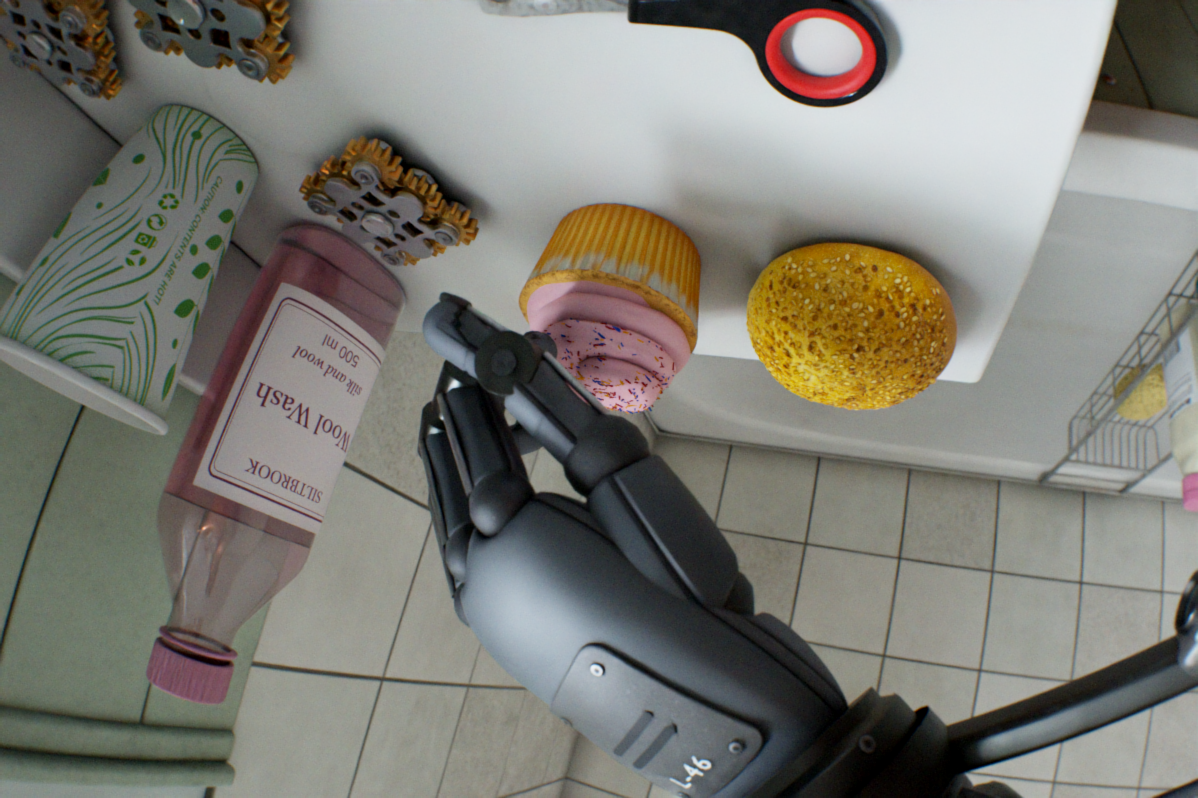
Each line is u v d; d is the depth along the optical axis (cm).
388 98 17.4
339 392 26.0
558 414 13.0
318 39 15.5
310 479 25.0
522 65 15.2
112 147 22.0
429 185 20.0
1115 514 78.1
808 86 12.8
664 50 13.6
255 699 36.6
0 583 21.1
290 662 39.5
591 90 15.5
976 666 78.3
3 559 21.3
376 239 22.8
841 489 96.6
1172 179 31.4
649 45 13.6
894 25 11.0
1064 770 66.8
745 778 11.0
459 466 13.4
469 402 14.4
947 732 10.1
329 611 42.9
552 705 12.7
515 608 12.1
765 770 10.8
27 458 22.4
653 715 11.1
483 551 12.5
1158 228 75.1
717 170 17.0
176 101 19.2
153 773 27.3
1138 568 73.5
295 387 24.1
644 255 18.8
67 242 16.4
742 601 11.9
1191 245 74.1
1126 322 80.8
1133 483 72.4
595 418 13.1
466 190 21.1
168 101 19.2
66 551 24.4
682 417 101.7
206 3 12.7
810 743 10.6
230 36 13.8
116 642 27.0
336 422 26.1
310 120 19.1
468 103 17.0
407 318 32.9
